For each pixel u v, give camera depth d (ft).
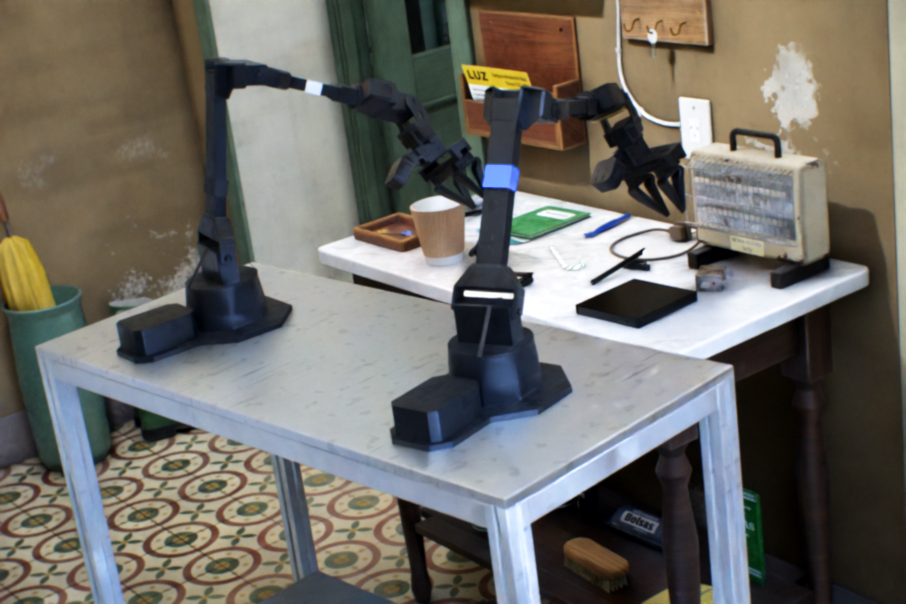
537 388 7.388
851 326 9.081
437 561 11.702
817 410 9.045
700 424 7.544
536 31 10.471
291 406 7.659
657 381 7.382
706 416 7.502
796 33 8.749
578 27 10.169
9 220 13.947
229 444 14.221
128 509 13.211
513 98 7.386
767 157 8.675
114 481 13.779
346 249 10.318
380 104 8.966
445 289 9.333
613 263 9.372
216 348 8.565
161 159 14.726
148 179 14.685
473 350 7.304
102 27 14.123
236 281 8.740
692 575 8.660
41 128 13.961
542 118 7.409
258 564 12.010
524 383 7.301
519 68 10.731
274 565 11.963
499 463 6.766
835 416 9.398
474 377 7.261
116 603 9.497
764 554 9.888
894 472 9.158
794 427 9.703
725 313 8.371
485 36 10.921
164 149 14.725
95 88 14.195
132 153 14.537
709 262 9.117
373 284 10.250
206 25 14.011
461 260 9.794
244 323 8.755
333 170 15.085
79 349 8.832
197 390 8.016
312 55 14.698
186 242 15.054
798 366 8.955
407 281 9.635
